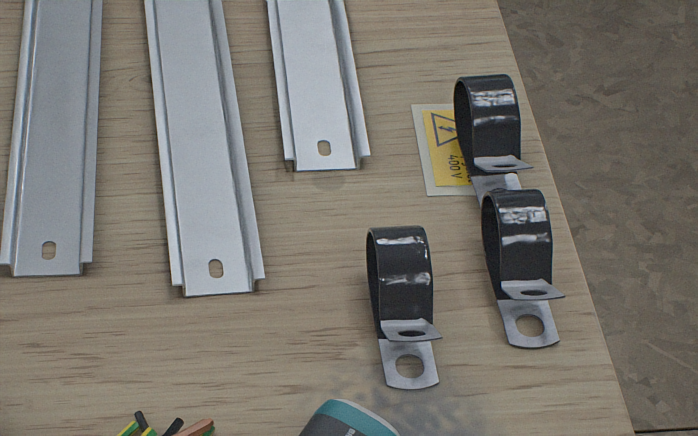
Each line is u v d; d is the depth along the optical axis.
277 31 0.718
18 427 0.564
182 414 0.569
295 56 0.716
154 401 0.573
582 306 0.609
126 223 0.639
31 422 0.565
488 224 0.627
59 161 0.663
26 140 0.673
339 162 0.665
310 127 0.681
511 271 0.599
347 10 0.743
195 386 0.578
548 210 0.647
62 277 0.617
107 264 0.622
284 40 0.724
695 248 1.904
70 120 0.682
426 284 0.582
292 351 0.591
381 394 0.576
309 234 0.635
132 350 0.590
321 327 0.599
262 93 0.698
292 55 0.716
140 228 0.637
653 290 1.854
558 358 0.590
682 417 1.718
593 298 1.844
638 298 1.844
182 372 0.583
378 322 0.599
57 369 0.583
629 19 2.230
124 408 0.570
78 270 0.618
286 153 0.658
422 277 0.581
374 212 0.645
